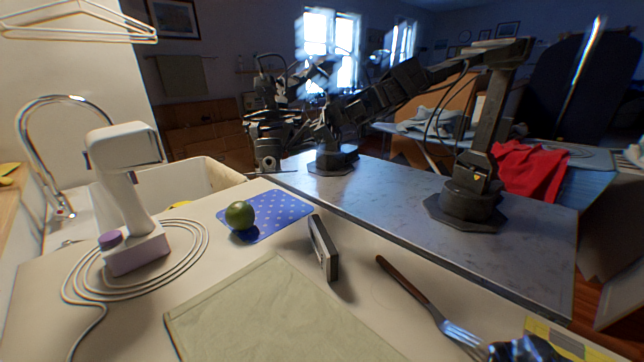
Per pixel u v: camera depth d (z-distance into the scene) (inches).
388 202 30.43
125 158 15.71
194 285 17.02
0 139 31.56
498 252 21.81
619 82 67.10
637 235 48.35
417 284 16.52
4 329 14.47
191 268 18.51
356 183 35.70
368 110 183.85
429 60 229.76
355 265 18.28
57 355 13.01
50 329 14.36
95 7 34.00
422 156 74.37
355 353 12.43
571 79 73.01
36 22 28.77
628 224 50.39
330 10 130.40
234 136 106.01
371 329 13.46
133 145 15.80
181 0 83.05
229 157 105.89
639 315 50.52
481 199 24.51
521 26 178.91
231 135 105.45
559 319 16.47
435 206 28.58
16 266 19.22
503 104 22.15
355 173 39.09
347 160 42.97
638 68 224.34
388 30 170.04
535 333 13.28
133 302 15.89
